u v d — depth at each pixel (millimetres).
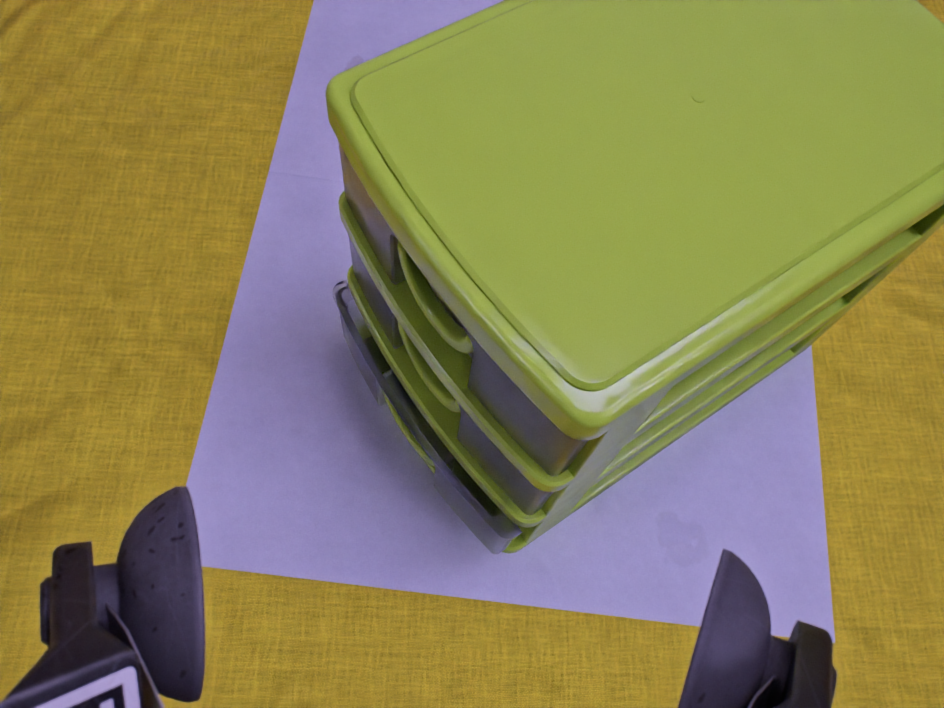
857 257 236
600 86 247
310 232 421
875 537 379
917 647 360
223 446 370
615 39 255
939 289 441
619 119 242
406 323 277
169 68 459
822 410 404
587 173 232
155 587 137
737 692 143
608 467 310
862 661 355
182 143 438
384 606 347
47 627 138
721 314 219
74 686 116
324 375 389
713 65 254
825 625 360
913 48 265
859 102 253
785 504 382
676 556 367
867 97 254
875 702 348
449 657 341
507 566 359
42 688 112
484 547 361
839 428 401
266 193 429
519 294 214
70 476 359
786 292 224
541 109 241
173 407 376
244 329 395
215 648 335
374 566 354
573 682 341
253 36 474
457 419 320
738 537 373
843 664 354
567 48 252
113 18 471
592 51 252
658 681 344
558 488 261
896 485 391
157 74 456
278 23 480
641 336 212
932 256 450
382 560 355
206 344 391
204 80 457
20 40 458
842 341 422
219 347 391
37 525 349
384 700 332
